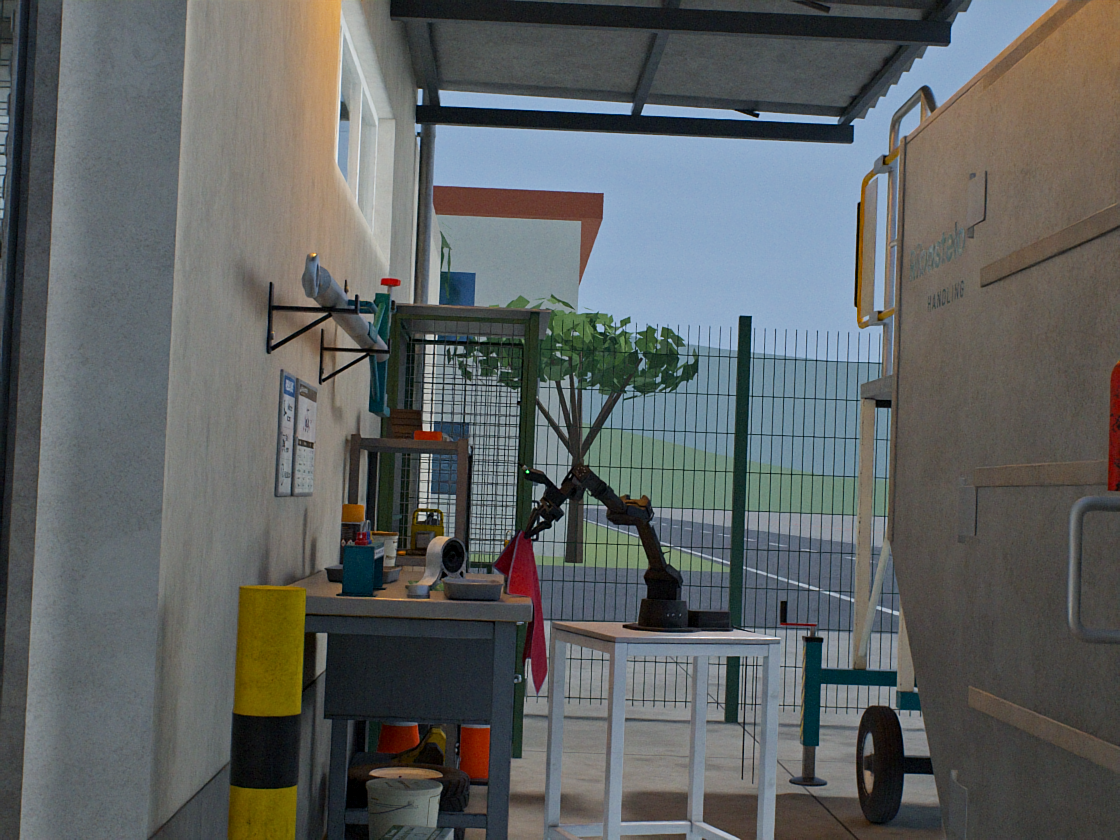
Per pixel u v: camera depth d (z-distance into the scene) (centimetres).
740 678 1112.4
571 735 813.2
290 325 424.7
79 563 274.6
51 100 277.6
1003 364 196.2
